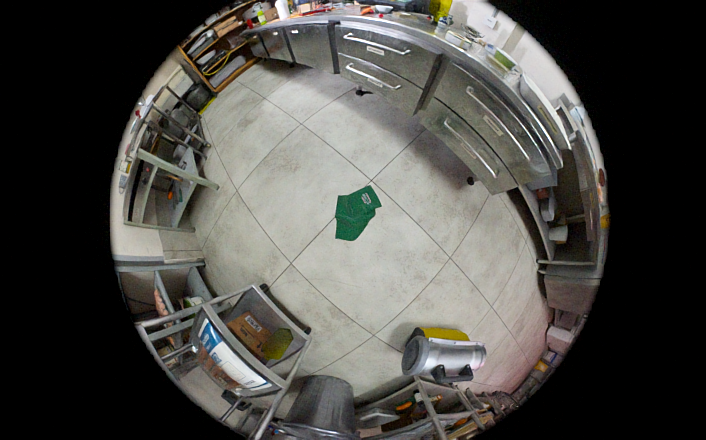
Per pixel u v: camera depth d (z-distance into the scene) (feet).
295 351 1.957
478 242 2.694
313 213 2.778
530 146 0.817
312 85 3.230
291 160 2.916
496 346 2.250
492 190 1.821
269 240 2.716
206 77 2.505
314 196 2.817
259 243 2.707
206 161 2.990
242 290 1.783
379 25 0.873
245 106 3.213
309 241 2.716
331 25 1.055
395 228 2.742
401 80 1.541
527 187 2.110
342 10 0.936
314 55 1.875
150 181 0.816
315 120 3.041
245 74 3.578
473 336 2.386
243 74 3.596
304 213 2.779
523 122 0.764
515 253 2.637
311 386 1.837
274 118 3.084
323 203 2.800
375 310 2.554
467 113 1.275
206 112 3.351
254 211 2.787
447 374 1.320
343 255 2.686
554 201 1.865
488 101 0.918
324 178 2.860
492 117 0.950
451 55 0.847
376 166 2.886
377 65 1.540
